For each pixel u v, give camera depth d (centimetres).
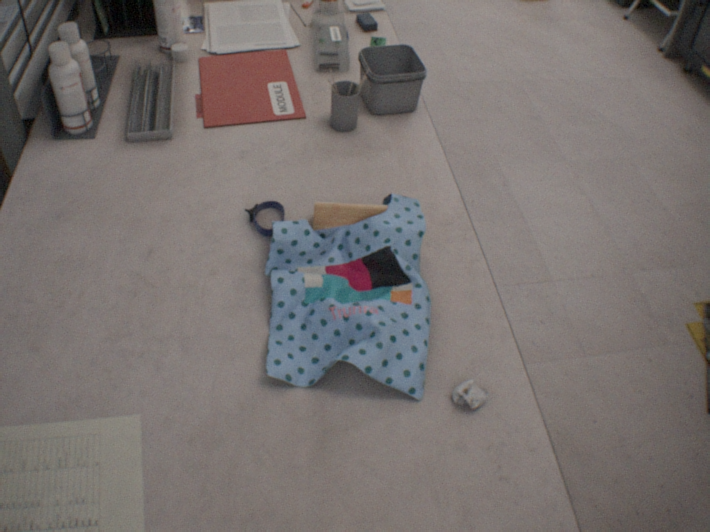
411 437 82.6
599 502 146.0
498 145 259.6
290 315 97.3
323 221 108.1
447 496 75.9
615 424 162.9
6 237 111.5
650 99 286.3
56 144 132.4
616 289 200.1
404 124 136.9
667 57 316.0
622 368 176.8
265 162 127.4
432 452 80.8
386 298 94.7
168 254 108.7
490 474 77.9
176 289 102.8
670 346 181.6
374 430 83.5
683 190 236.8
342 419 84.9
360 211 107.3
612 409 166.6
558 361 180.0
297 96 144.5
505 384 88.4
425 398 87.1
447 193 120.0
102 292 102.2
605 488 148.8
